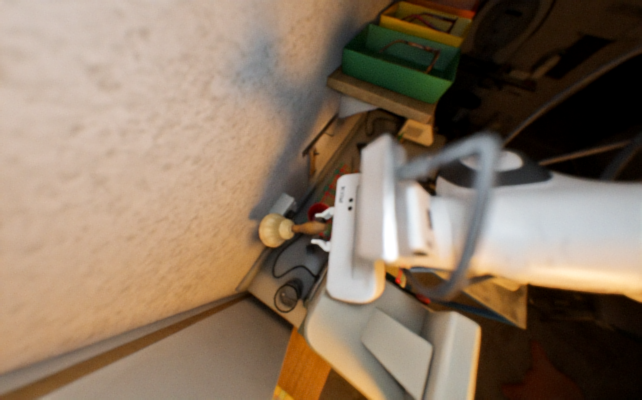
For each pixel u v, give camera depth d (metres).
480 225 0.068
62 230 0.122
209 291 0.372
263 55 0.198
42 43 0.084
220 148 0.209
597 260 0.098
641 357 1.253
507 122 2.113
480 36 1.687
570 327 1.319
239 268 0.461
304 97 0.324
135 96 0.121
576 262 0.102
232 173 0.251
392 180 0.094
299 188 0.589
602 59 1.572
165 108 0.140
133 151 0.136
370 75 0.342
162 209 0.181
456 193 0.176
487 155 0.065
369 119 1.040
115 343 0.199
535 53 1.736
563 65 1.663
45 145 0.098
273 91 0.242
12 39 0.077
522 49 1.758
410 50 0.397
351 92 0.361
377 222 0.090
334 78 0.359
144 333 0.232
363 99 0.359
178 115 0.151
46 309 0.136
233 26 0.155
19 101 0.086
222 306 0.418
